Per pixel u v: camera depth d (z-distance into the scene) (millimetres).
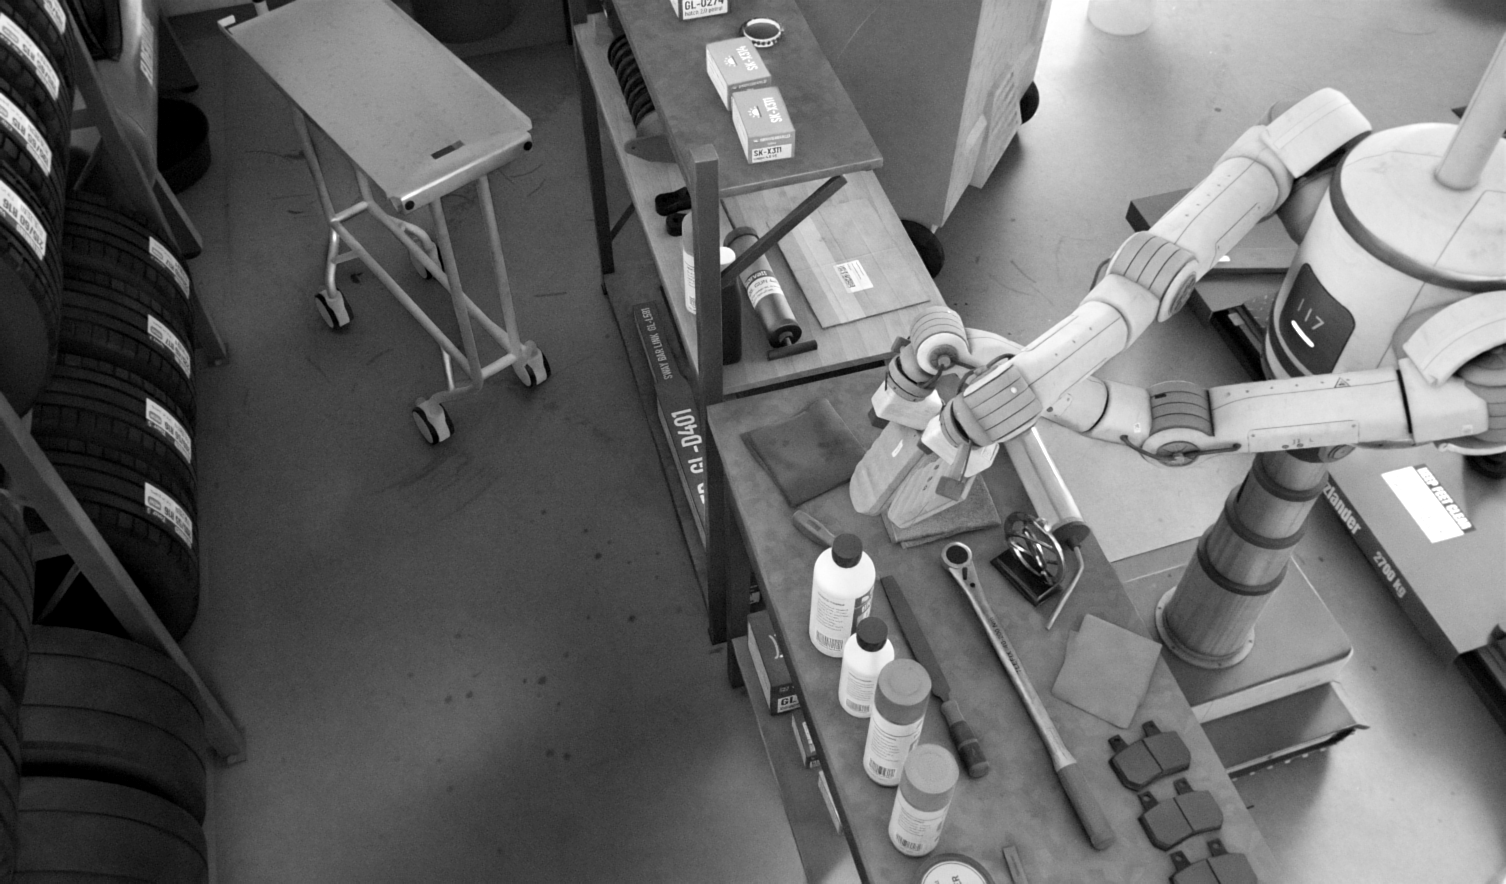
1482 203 1621
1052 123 3970
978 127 3364
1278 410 1654
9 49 2194
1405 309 1668
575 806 2595
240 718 2736
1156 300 1639
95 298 2669
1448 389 1570
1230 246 1751
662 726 2704
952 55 2974
